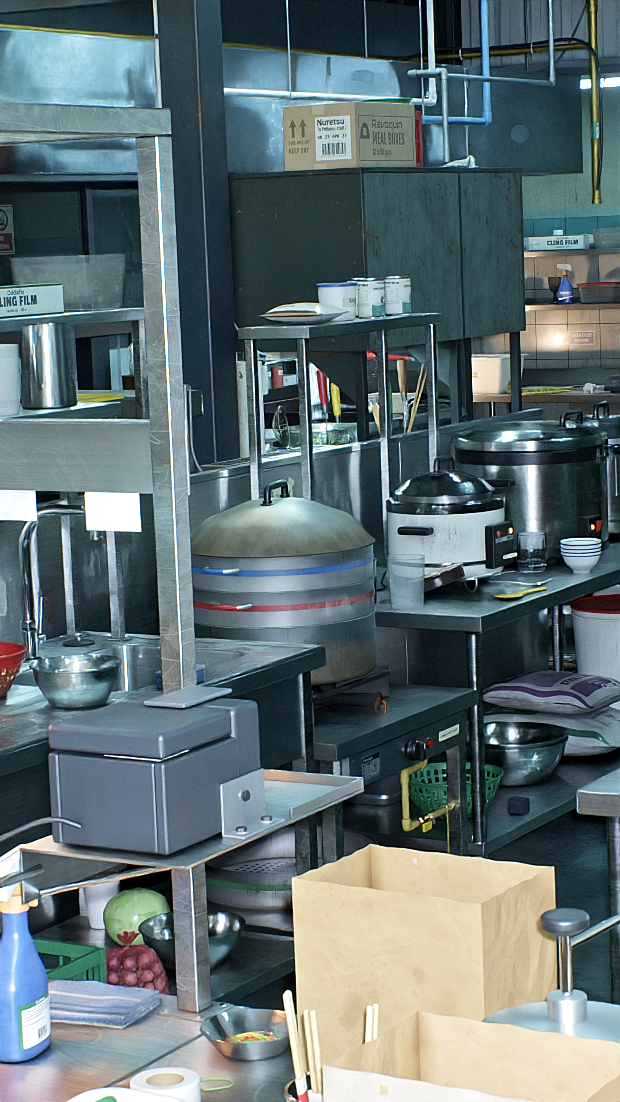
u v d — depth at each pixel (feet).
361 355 23.793
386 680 20.190
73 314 19.639
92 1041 9.025
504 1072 6.620
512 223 26.368
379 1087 6.257
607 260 45.301
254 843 20.929
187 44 23.651
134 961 17.002
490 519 22.193
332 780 8.978
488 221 25.874
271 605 19.143
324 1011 8.178
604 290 45.410
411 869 8.496
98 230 49.695
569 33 45.231
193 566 19.512
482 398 44.384
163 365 8.951
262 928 19.082
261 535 19.199
